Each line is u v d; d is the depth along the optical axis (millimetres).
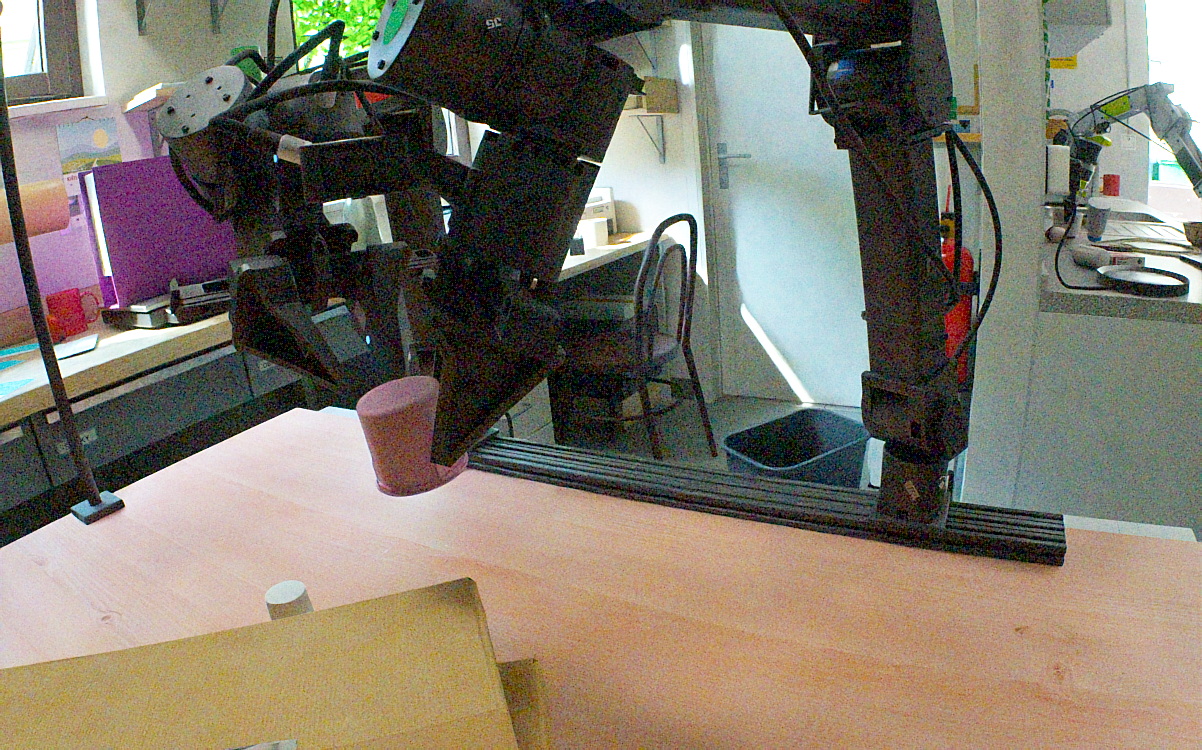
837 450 1663
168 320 1223
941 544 582
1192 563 494
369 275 393
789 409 2927
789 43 2499
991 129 1055
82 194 1167
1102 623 455
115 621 562
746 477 720
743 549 628
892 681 445
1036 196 1054
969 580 538
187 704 271
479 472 833
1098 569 517
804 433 1943
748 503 668
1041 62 976
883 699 430
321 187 276
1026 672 427
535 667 361
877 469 2171
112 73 1458
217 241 1413
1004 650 452
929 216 483
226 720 262
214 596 604
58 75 1415
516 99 276
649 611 555
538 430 2221
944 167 2299
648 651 508
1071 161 1030
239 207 397
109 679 287
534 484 791
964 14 2090
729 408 3001
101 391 1030
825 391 2906
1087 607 476
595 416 2297
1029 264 1096
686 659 496
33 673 289
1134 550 531
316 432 1004
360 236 1570
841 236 2663
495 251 301
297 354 375
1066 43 2080
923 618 503
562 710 456
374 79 263
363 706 269
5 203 1150
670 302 3028
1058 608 483
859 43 445
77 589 612
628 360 2225
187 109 356
